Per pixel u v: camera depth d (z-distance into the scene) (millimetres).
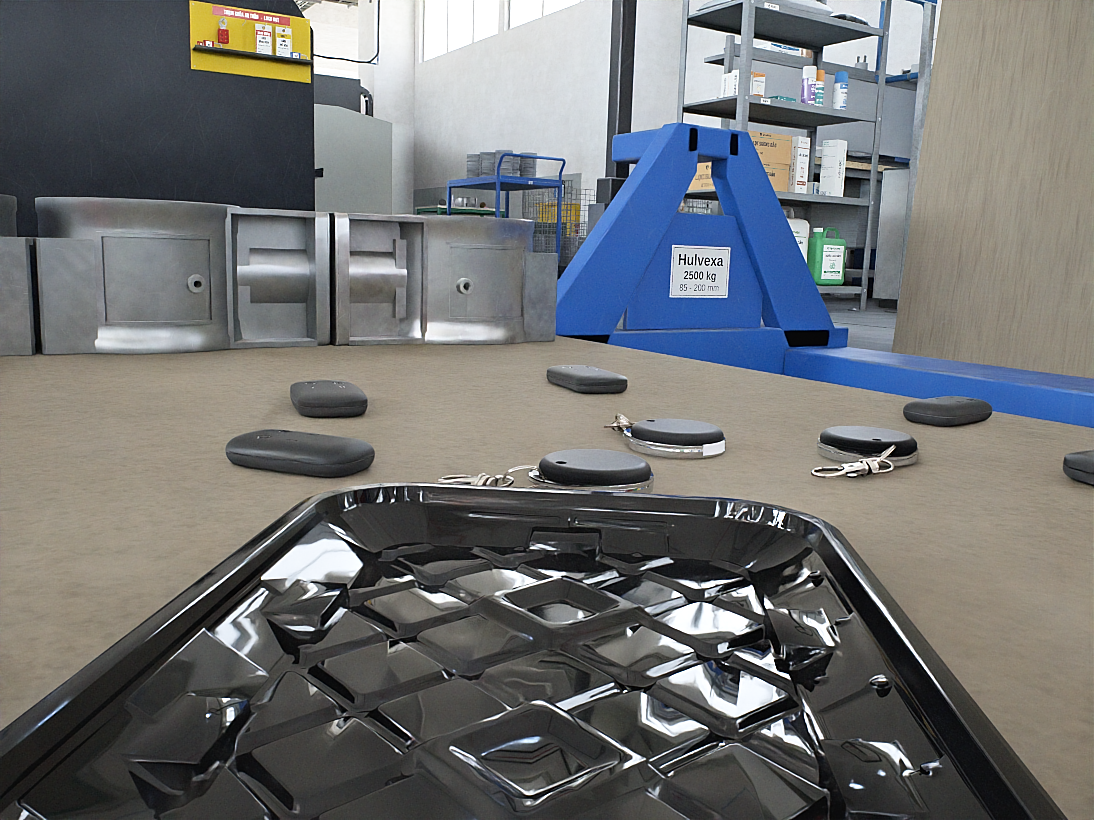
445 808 153
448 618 237
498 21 14402
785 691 201
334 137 13124
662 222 1390
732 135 1433
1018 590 278
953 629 246
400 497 311
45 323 760
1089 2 1353
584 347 971
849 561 247
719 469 426
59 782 149
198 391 602
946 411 554
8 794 140
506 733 175
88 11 3986
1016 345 1445
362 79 17217
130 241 773
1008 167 1459
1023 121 1439
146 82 4152
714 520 305
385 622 234
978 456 474
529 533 304
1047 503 383
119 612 239
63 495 347
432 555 284
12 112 3901
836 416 585
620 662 211
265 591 236
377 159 13506
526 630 225
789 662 218
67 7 3942
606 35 10729
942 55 1561
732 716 188
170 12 4156
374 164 13495
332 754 169
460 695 193
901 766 166
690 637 228
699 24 4369
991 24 1486
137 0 4078
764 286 1526
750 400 640
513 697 195
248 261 868
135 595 251
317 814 155
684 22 4325
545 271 1006
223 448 436
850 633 219
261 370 713
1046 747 186
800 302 1570
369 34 16796
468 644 218
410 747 173
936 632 244
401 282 949
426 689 195
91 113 4057
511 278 971
